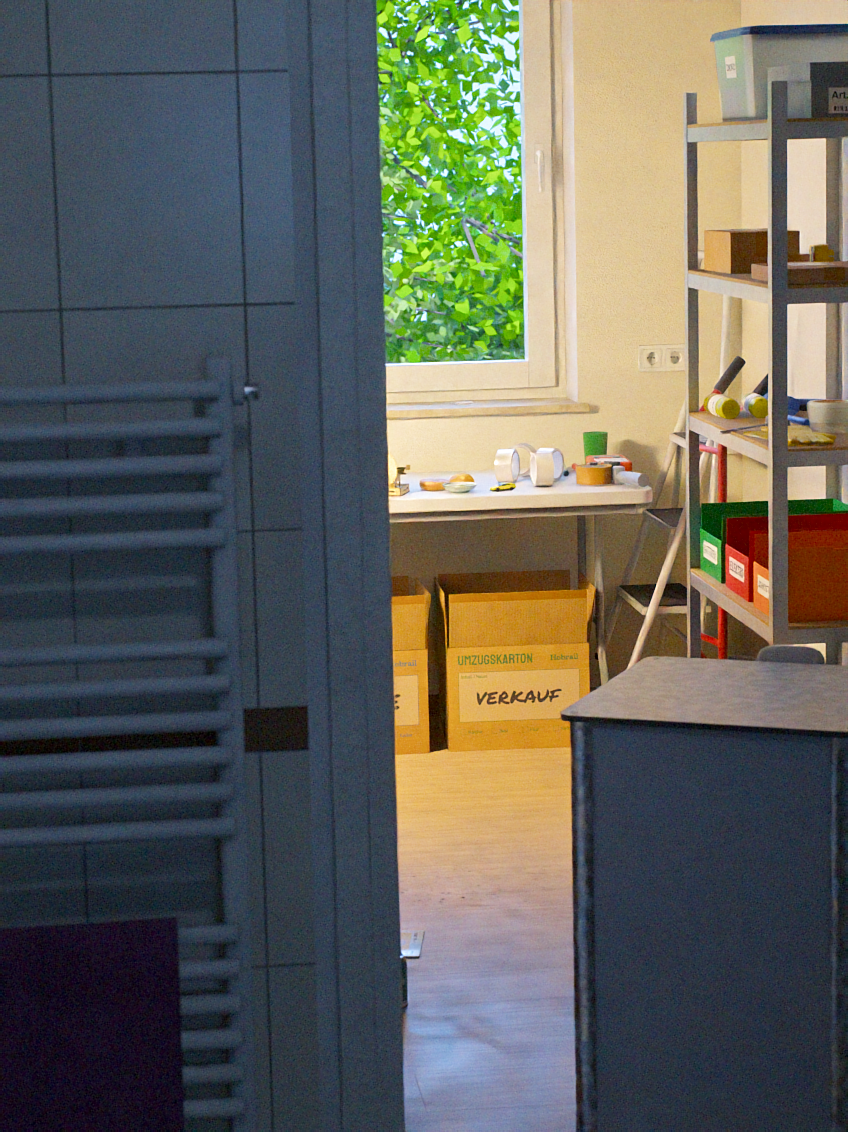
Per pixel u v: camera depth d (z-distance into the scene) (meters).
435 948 5.542
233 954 2.888
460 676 7.339
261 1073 2.994
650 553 7.888
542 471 7.260
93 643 2.819
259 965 2.974
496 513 7.179
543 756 7.288
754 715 3.648
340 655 2.926
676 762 3.645
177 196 2.836
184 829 2.850
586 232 7.721
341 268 2.861
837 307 6.674
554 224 7.907
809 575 5.889
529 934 5.626
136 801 2.839
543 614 7.316
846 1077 3.618
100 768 2.830
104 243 2.834
